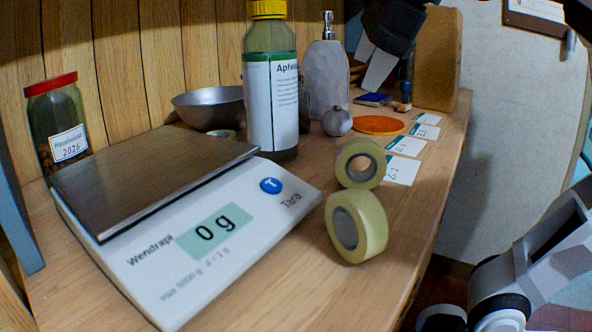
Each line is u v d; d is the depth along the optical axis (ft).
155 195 0.705
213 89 1.876
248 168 0.942
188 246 0.640
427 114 1.929
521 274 1.276
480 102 3.000
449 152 1.337
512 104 2.755
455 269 3.926
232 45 2.154
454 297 3.621
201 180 0.792
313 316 0.575
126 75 1.515
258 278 0.681
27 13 0.871
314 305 0.603
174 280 0.562
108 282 0.626
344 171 1.011
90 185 0.751
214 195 0.802
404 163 1.228
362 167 1.213
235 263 0.643
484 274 1.606
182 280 0.568
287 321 0.564
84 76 1.288
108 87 1.436
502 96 2.803
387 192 1.027
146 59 1.598
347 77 1.775
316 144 1.451
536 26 2.194
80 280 0.614
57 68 1.133
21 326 0.466
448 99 1.935
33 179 1.136
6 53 0.843
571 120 2.303
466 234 3.657
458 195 3.567
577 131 2.282
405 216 0.890
